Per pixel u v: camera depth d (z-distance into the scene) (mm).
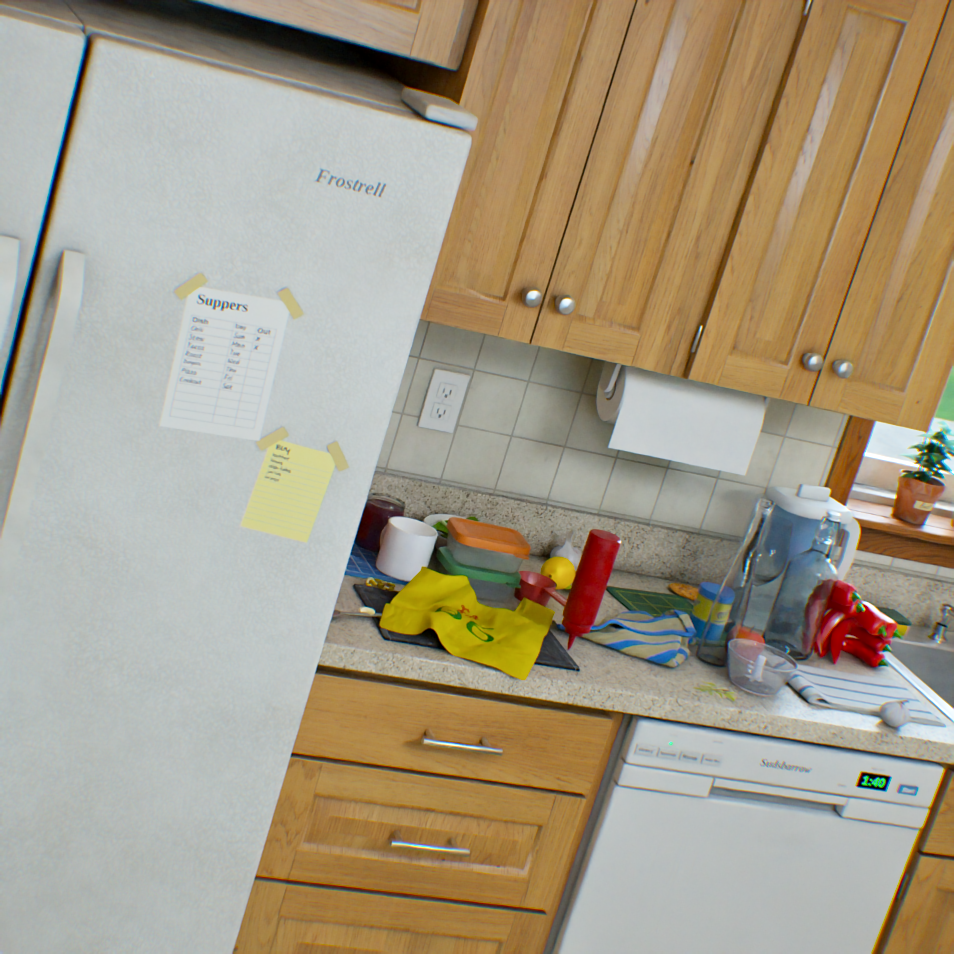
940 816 3741
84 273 2771
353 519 3000
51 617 2922
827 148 3547
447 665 3324
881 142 3570
